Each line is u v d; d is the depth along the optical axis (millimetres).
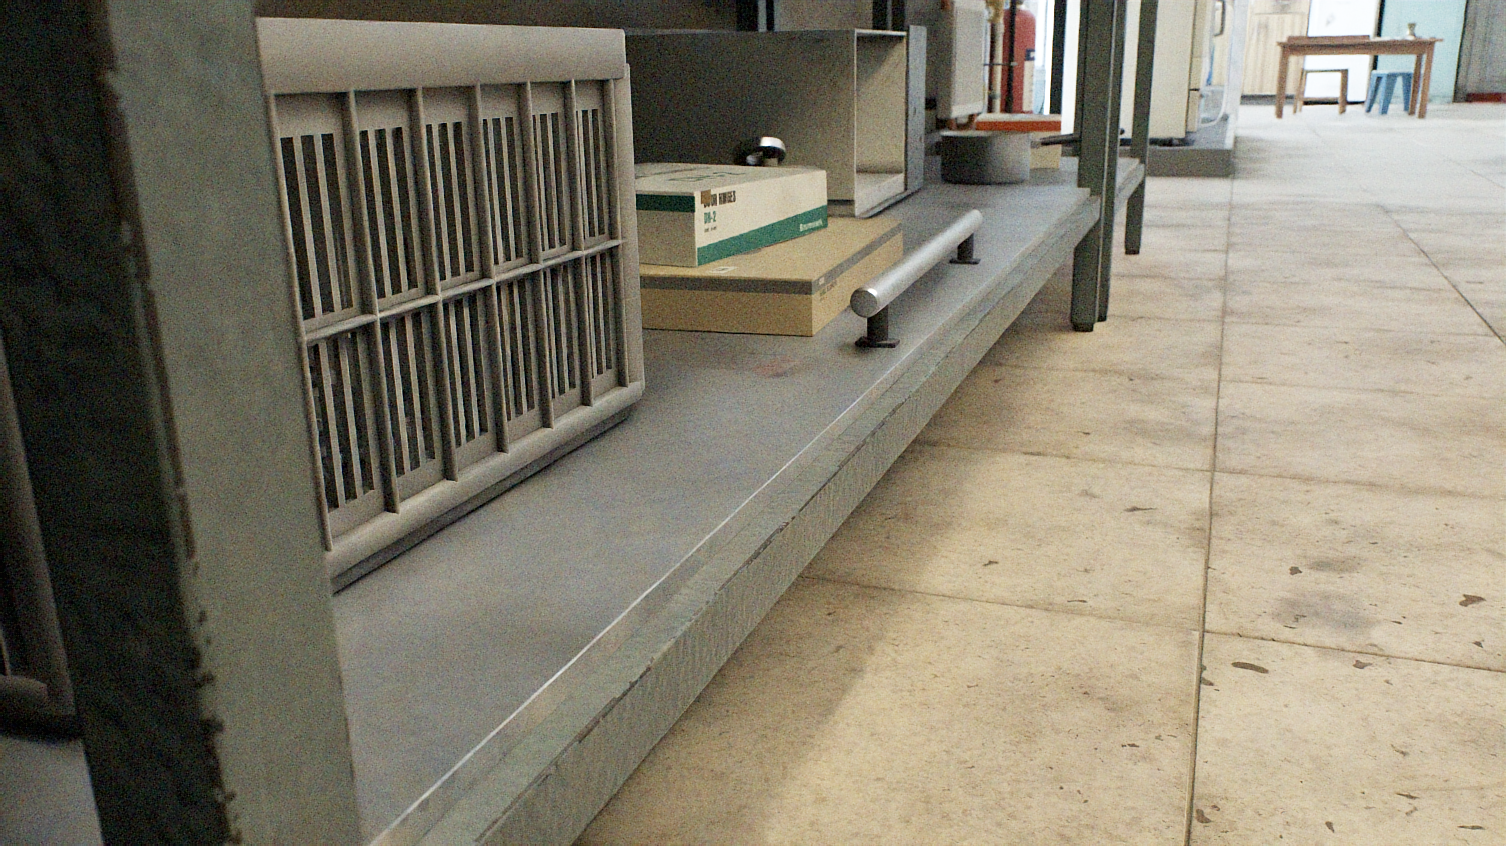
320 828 280
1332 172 4430
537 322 608
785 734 817
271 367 253
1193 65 4371
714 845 703
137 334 224
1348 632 944
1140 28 2580
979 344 1029
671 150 1544
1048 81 4558
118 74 213
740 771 776
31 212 225
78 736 388
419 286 520
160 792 258
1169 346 1870
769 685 881
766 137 1375
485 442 578
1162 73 4412
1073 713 836
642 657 458
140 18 216
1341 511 1191
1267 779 756
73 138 217
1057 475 1309
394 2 1258
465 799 371
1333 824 711
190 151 229
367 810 346
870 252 1111
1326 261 2587
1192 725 826
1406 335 1913
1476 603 989
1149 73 2598
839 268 994
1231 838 700
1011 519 1188
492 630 455
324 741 279
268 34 418
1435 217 3219
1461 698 846
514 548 532
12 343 236
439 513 536
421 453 532
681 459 646
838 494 668
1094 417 1513
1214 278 2419
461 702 404
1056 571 1066
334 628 279
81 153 217
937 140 3444
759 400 755
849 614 991
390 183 497
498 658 434
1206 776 761
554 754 395
